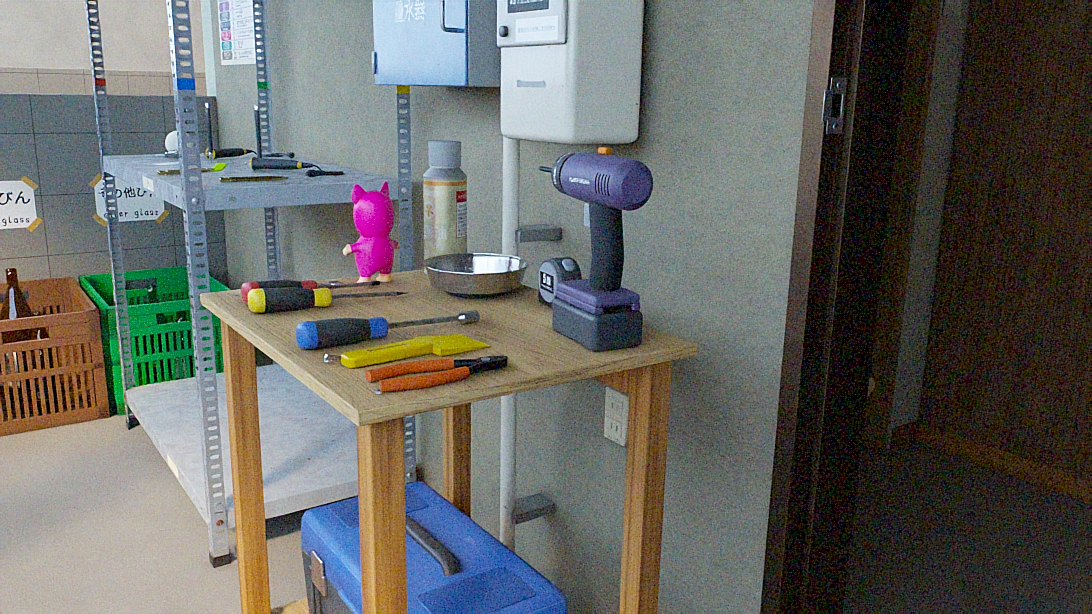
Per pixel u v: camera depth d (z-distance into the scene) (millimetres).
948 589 1779
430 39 1491
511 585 1122
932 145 2301
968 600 1741
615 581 1500
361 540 891
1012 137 2213
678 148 1249
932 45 2191
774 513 1166
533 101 1258
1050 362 2204
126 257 3065
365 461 856
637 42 1235
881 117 1089
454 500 1503
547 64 1219
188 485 1932
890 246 2338
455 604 1078
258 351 3079
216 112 3137
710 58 1178
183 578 1763
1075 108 2085
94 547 1874
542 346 1018
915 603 1727
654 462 1072
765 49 1101
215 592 1717
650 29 1266
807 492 1164
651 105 1284
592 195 980
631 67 1238
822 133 1032
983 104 2264
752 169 1142
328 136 2313
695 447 1295
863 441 2483
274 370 2694
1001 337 2299
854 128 1045
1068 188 2119
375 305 1193
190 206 1632
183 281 3155
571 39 1175
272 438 2175
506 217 1456
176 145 2319
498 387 888
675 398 1318
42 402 2490
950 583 1801
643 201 956
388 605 891
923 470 2346
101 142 2349
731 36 1144
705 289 1239
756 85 1120
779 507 1158
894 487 2240
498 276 1218
